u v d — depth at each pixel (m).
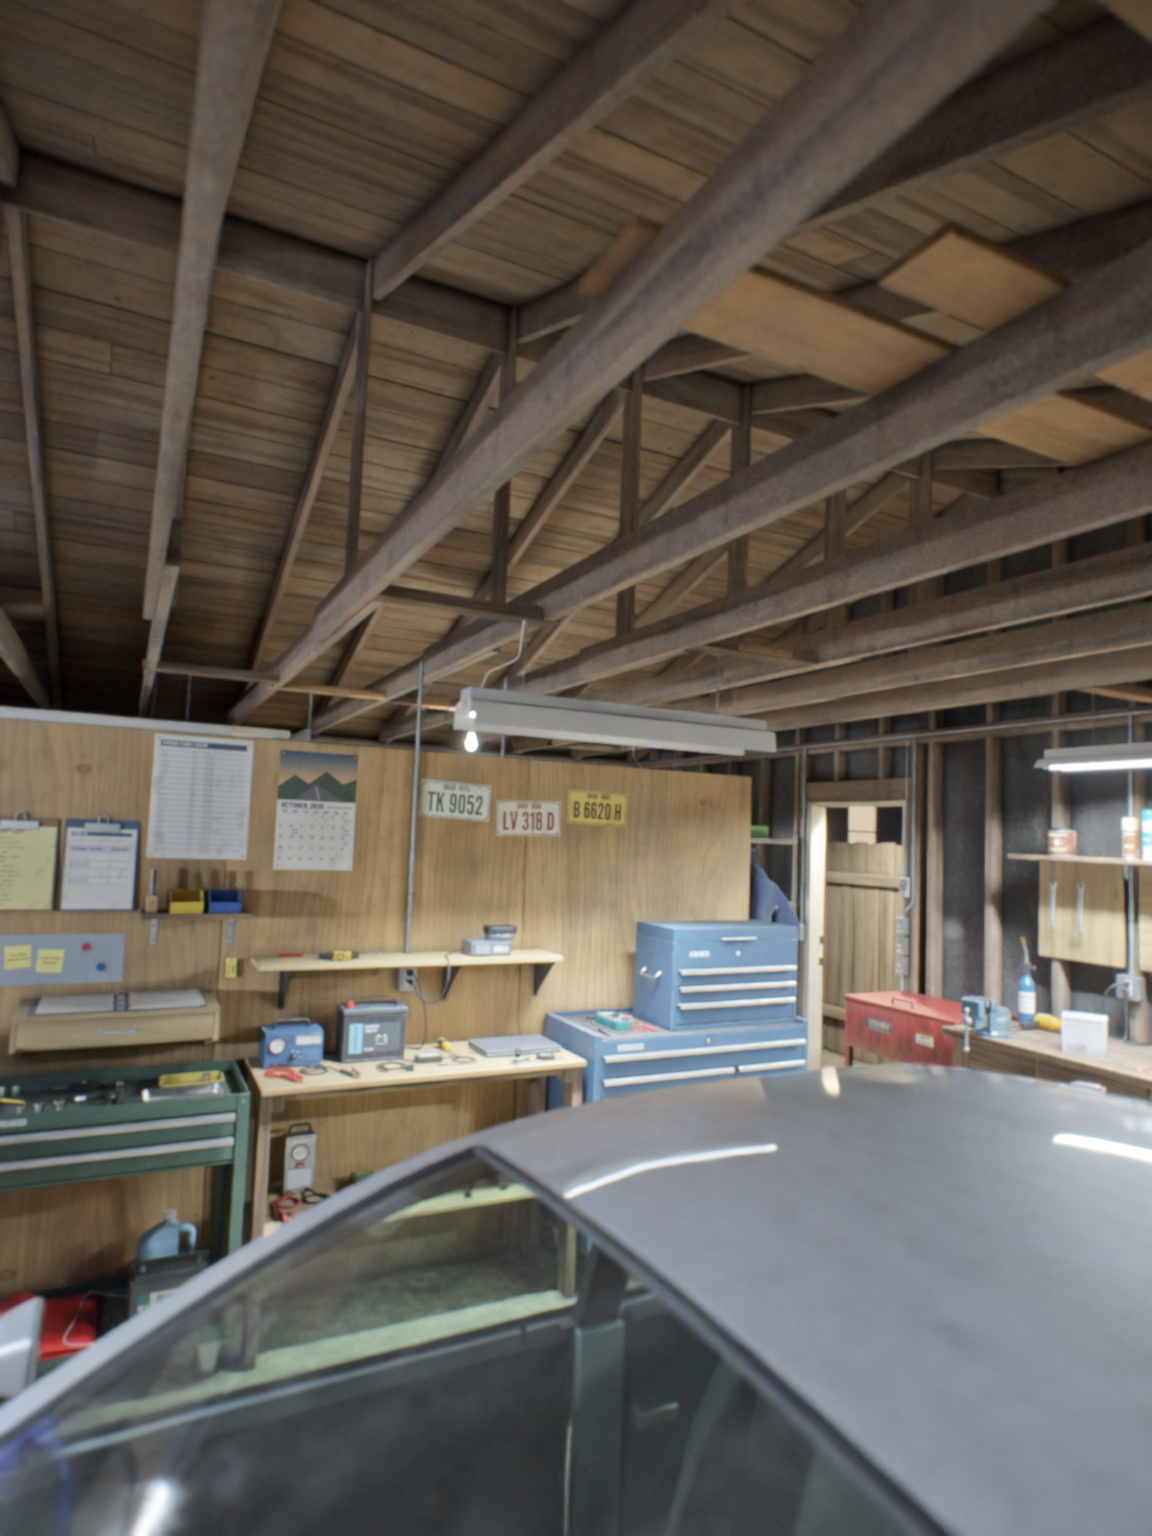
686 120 2.032
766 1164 1.080
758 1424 1.489
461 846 3.773
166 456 1.797
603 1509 1.538
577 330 1.504
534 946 3.904
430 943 3.692
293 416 4.242
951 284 1.378
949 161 1.730
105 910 3.148
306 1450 1.347
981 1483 0.595
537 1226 3.733
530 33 1.810
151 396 4.038
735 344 1.567
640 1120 1.298
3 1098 2.906
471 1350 1.499
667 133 2.103
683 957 3.726
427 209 2.818
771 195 1.045
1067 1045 3.942
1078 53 1.497
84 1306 2.927
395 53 1.974
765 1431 1.472
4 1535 1.091
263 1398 1.369
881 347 1.559
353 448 3.500
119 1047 3.144
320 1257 3.437
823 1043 7.769
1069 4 1.450
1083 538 4.740
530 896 3.907
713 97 1.918
